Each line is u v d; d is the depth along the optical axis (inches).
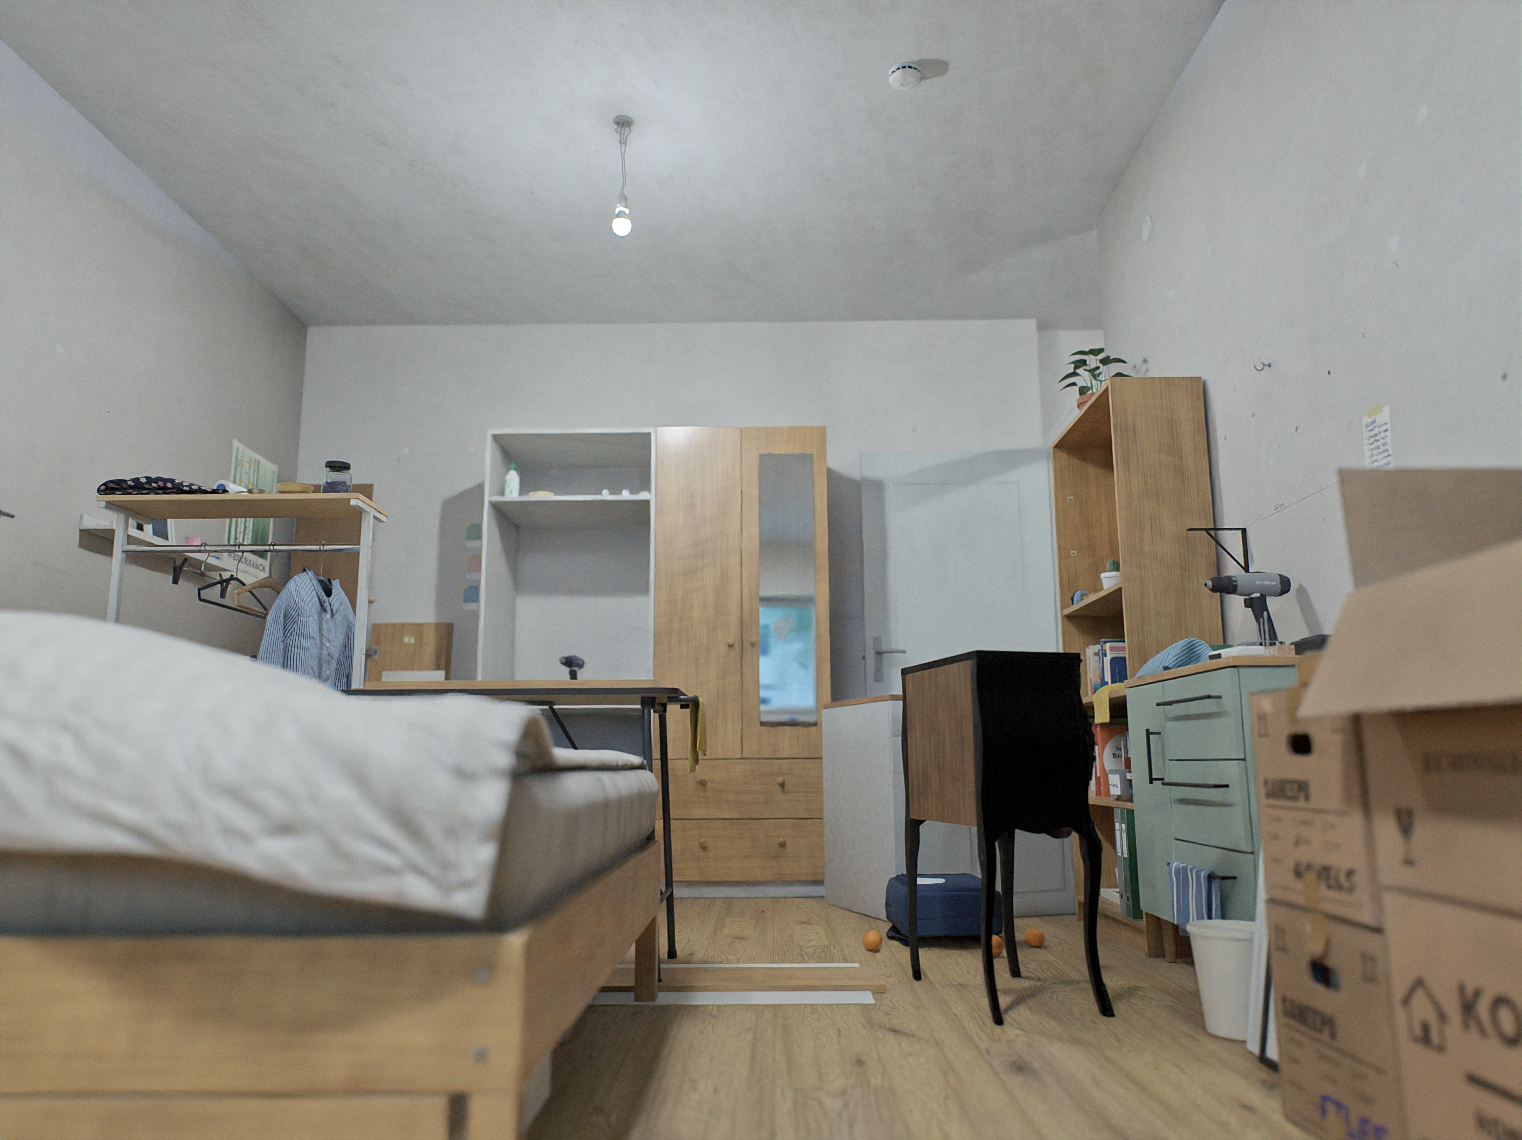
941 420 211.29
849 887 159.08
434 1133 44.84
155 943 46.26
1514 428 76.95
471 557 207.42
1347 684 53.10
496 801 46.19
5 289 130.70
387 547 207.97
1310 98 105.49
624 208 144.61
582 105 144.03
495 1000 45.71
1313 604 105.68
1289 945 64.93
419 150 154.35
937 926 125.90
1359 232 96.93
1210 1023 85.77
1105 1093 70.97
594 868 70.97
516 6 125.12
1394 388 91.69
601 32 129.66
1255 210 117.59
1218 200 127.24
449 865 45.14
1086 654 152.72
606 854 72.25
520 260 188.29
